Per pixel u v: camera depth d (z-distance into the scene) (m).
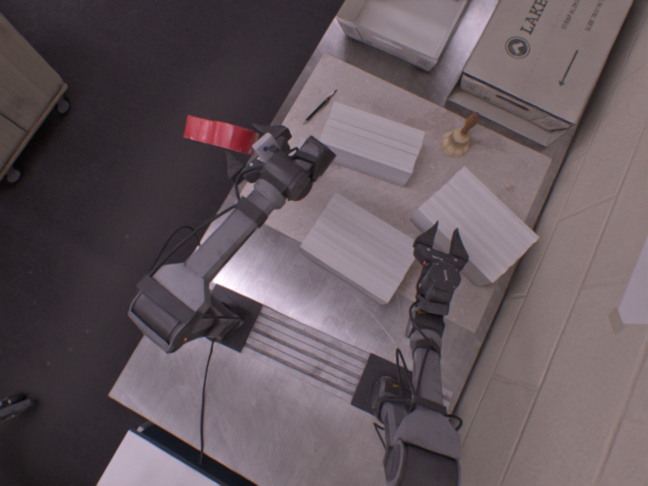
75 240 1.909
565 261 0.863
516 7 1.072
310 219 1.094
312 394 1.006
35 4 2.172
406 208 1.098
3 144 1.743
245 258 1.076
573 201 0.968
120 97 2.058
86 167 1.983
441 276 0.752
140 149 2.000
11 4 2.173
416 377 0.657
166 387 1.011
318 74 1.182
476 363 1.038
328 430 0.989
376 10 1.221
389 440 0.686
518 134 1.141
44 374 1.788
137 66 2.093
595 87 1.205
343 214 0.987
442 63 1.188
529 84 1.026
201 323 0.736
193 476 0.970
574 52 1.043
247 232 0.610
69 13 2.160
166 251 1.896
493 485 0.714
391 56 1.194
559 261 0.888
